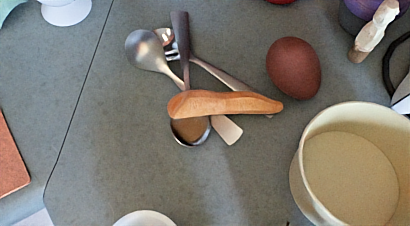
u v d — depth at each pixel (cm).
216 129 43.6
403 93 42.3
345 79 47.0
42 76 46.7
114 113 44.8
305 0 52.1
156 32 48.5
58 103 45.2
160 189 41.1
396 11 39.4
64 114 44.6
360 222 39.3
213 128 44.1
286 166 42.3
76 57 47.9
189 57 46.3
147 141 43.4
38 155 42.5
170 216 39.9
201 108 40.7
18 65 47.3
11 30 49.5
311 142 42.9
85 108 45.0
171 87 46.3
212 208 40.3
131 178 41.6
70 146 43.0
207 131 43.2
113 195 40.8
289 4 51.7
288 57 41.5
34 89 46.0
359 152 42.4
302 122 44.5
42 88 46.0
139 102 45.4
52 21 49.6
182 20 48.8
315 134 42.9
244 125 44.3
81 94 45.8
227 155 42.8
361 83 46.8
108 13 50.7
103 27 49.8
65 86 46.2
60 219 39.7
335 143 42.9
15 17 50.4
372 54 48.6
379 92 46.3
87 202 40.5
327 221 36.0
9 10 48.6
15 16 50.4
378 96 46.1
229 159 42.6
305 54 41.5
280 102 43.8
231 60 48.0
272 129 44.1
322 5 51.7
